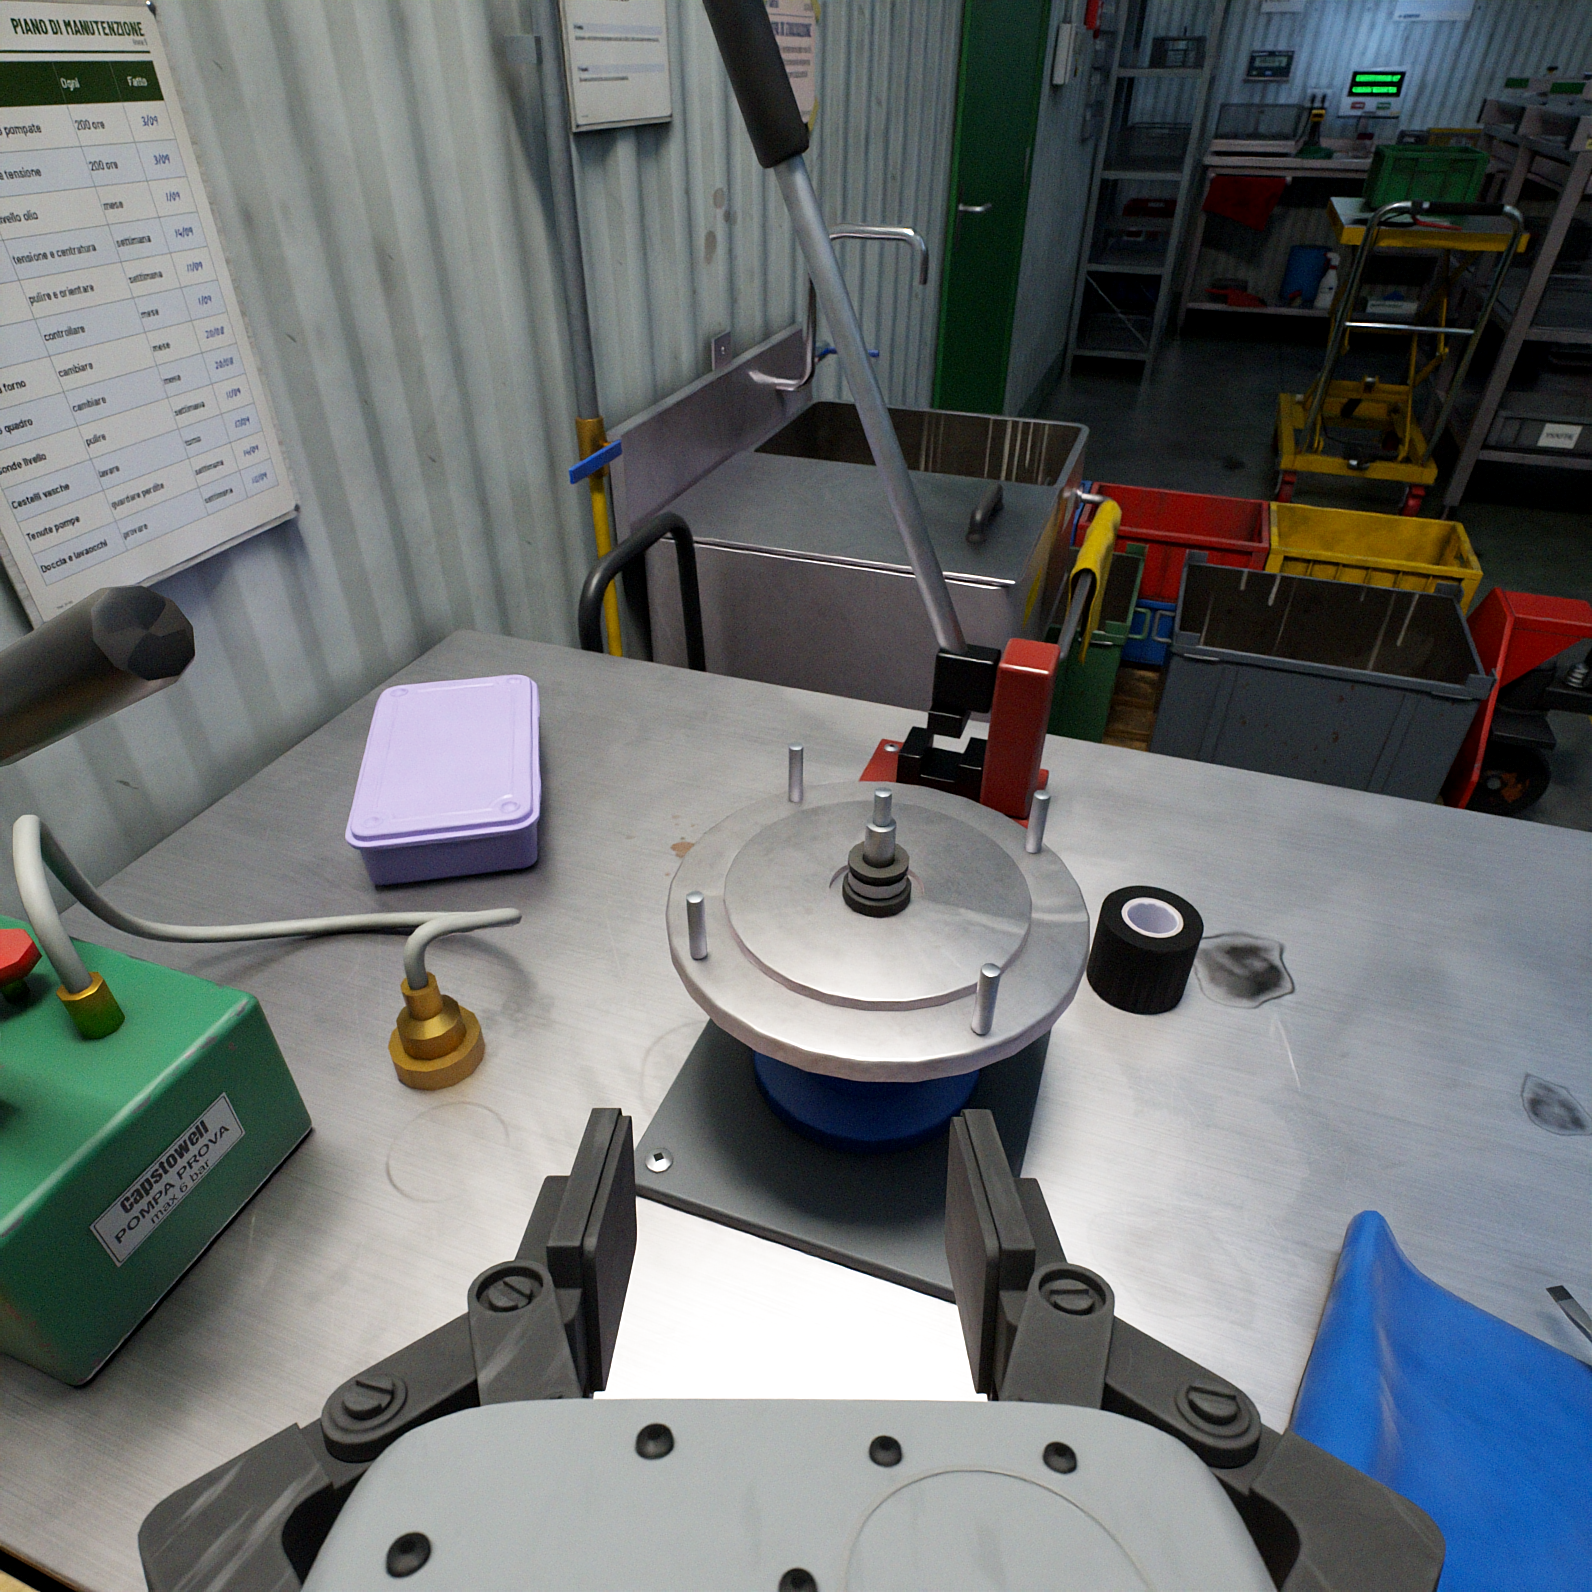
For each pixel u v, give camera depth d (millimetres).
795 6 1405
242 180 681
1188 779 779
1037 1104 538
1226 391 4995
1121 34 4383
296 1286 458
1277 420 4054
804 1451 115
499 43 886
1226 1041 572
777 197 1496
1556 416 3287
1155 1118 531
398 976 613
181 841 718
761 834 511
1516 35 5137
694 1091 532
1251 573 2169
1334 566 2181
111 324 609
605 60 1016
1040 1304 147
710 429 1376
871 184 1881
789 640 1236
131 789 694
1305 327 6133
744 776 782
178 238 637
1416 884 680
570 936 640
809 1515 106
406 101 793
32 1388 423
